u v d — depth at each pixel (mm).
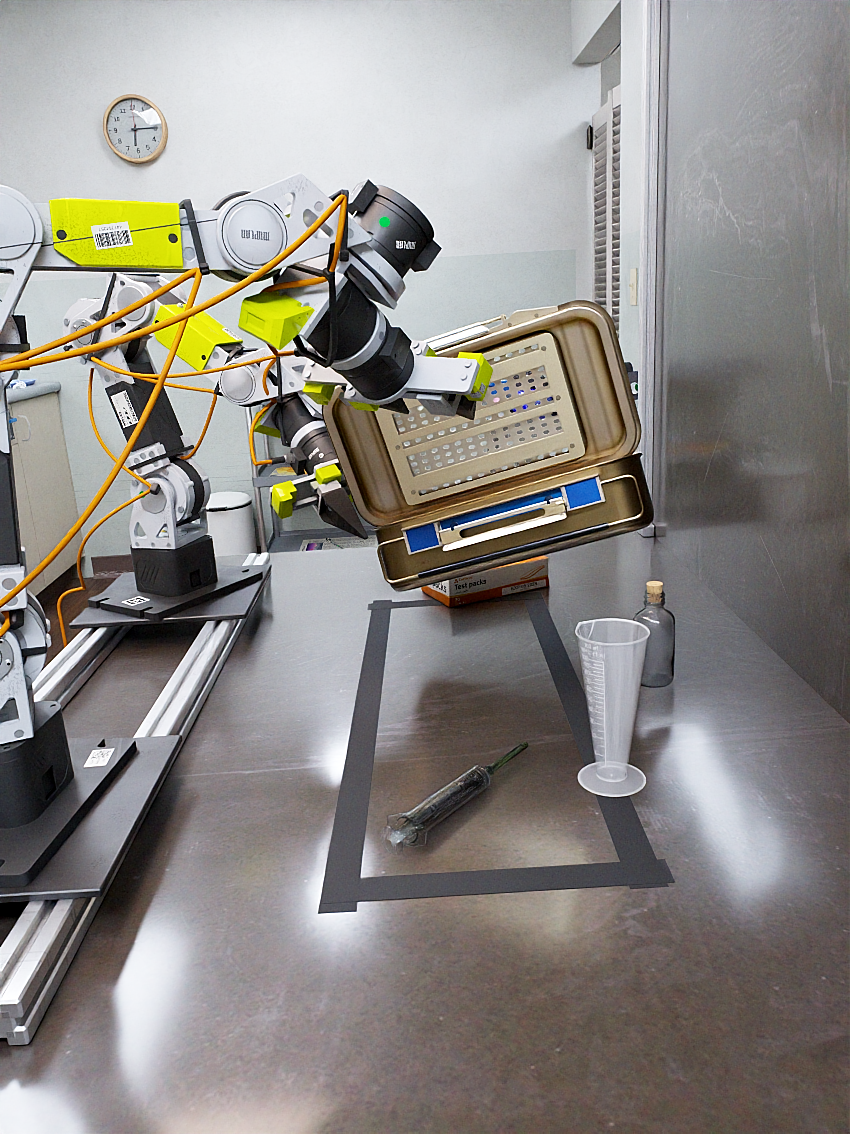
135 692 924
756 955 513
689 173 1112
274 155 3674
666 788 689
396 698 874
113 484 4041
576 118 3678
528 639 1003
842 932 527
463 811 675
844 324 738
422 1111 427
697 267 1103
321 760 763
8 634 581
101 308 999
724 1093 427
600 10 3107
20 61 3540
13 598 579
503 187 3743
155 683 944
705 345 1091
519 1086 438
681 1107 421
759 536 952
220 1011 496
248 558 1284
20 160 3643
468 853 623
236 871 619
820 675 823
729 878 581
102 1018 496
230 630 1023
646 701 836
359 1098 436
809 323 802
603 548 1337
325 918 566
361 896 584
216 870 621
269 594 1216
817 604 821
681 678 880
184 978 522
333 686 910
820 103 756
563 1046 459
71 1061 468
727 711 807
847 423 743
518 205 3766
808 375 811
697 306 1112
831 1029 460
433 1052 460
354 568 1312
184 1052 470
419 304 3866
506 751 759
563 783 705
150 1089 448
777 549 906
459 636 1024
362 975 516
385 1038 471
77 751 707
